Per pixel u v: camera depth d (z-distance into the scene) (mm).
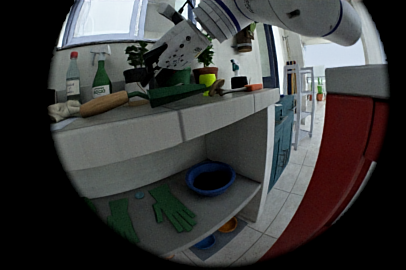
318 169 59
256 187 434
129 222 197
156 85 513
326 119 58
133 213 252
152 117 142
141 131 130
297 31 92
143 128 133
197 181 491
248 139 493
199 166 548
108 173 327
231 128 555
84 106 128
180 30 195
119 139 110
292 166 1007
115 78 390
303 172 863
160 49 202
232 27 201
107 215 178
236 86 468
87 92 293
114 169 353
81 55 264
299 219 60
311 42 3722
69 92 193
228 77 862
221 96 319
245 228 461
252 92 355
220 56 807
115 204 255
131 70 326
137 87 260
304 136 1437
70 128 73
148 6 1620
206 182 469
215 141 651
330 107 55
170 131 159
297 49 1926
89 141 81
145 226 210
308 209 56
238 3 151
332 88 53
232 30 208
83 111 126
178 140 167
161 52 205
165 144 152
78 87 230
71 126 81
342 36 115
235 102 255
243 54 994
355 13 84
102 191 275
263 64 2439
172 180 511
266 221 483
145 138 133
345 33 107
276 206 592
